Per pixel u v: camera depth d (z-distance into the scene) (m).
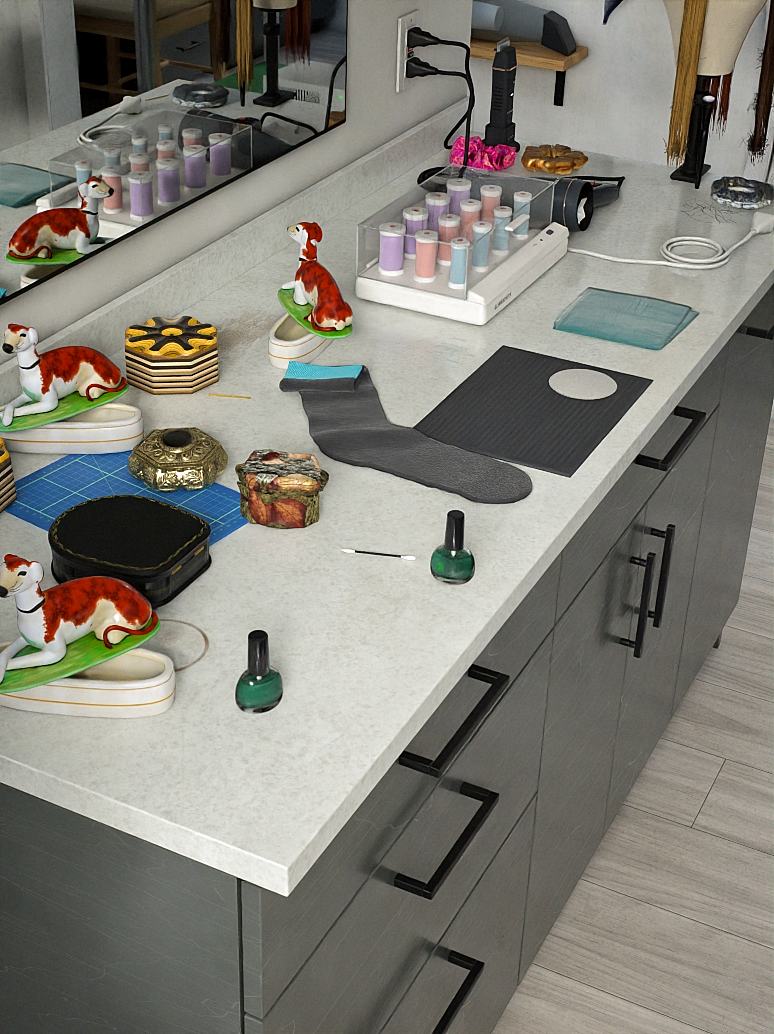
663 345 1.981
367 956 1.459
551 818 1.978
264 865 1.169
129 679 1.343
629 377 1.897
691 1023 2.139
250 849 1.175
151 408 1.795
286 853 1.173
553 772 1.925
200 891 1.219
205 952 1.252
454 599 1.473
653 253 2.261
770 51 2.404
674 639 2.401
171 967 1.282
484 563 1.529
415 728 1.338
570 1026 2.129
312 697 1.338
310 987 1.342
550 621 1.733
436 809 1.534
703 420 1.991
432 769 1.382
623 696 2.176
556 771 1.937
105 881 1.271
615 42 3.483
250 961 1.233
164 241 1.982
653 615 2.121
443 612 1.454
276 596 1.469
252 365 1.901
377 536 1.567
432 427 1.770
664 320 2.036
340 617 1.442
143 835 1.220
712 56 2.421
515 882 1.895
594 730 2.068
